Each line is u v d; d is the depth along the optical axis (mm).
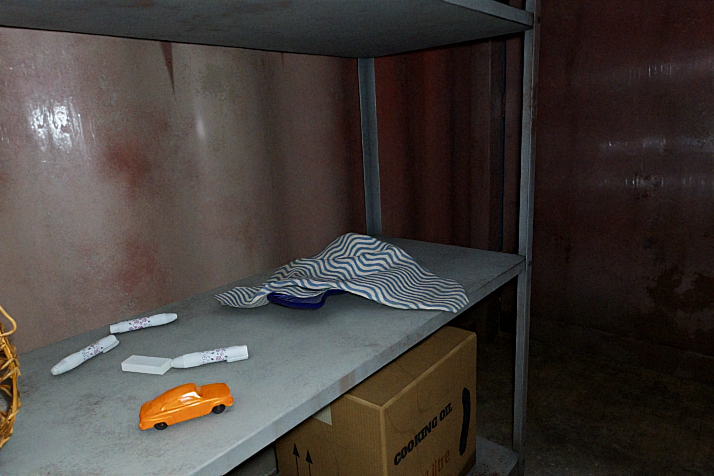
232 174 986
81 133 761
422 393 861
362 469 827
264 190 1054
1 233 713
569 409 1470
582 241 1725
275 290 778
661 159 1501
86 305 812
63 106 742
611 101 1554
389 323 710
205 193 966
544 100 1689
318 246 1224
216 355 616
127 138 815
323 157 1182
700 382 1583
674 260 1547
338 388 566
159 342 692
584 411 1456
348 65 1232
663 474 1190
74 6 553
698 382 1583
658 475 1187
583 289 1742
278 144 1097
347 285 769
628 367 1686
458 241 1826
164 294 907
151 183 866
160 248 893
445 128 1595
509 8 789
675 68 1410
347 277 877
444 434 944
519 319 1048
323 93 1149
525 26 857
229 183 987
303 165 1159
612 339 1698
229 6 595
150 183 864
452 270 937
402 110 1398
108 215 805
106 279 819
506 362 1770
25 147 726
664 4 1415
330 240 1237
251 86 992
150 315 798
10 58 698
